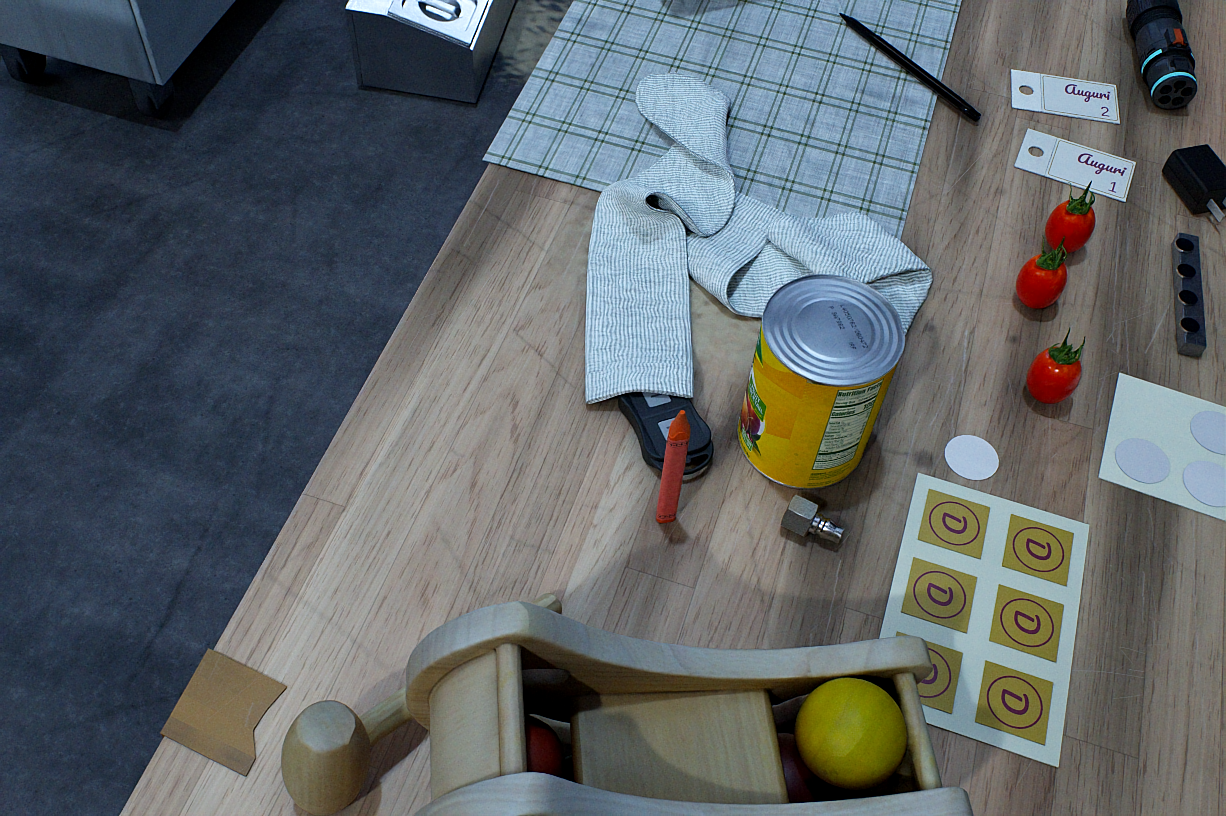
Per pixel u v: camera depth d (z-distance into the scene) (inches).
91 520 66.19
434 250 78.99
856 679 20.35
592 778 19.37
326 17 92.50
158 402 70.96
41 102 85.49
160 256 77.59
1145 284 31.75
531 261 31.22
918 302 30.84
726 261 30.56
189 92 86.82
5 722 59.43
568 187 32.87
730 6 37.78
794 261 31.36
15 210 79.34
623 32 36.79
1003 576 26.41
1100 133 35.18
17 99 85.56
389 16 82.07
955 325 30.62
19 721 59.49
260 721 23.79
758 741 20.20
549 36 92.37
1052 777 23.87
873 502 27.42
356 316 75.45
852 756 19.44
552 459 27.69
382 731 22.45
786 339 24.97
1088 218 31.08
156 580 64.27
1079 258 32.19
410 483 27.14
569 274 31.02
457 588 25.68
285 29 91.44
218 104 86.22
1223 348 30.58
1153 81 35.35
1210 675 25.31
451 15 84.65
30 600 63.27
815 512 26.31
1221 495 27.90
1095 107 35.76
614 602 25.65
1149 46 35.91
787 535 26.81
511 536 26.47
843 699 19.80
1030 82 36.29
